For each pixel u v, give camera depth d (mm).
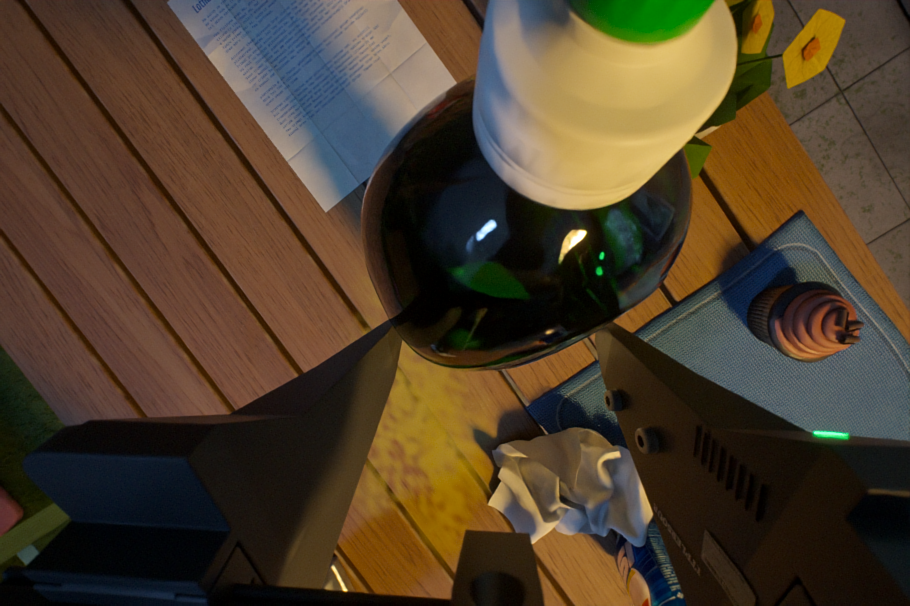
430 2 318
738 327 328
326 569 88
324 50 327
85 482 54
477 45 319
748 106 311
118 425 55
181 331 361
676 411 78
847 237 317
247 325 357
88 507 58
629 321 335
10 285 367
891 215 996
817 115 983
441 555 369
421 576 372
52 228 359
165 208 350
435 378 351
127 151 347
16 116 350
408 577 373
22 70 345
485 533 55
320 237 344
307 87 331
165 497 55
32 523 579
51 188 355
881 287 319
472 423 353
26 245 362
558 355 342
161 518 58
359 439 100
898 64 959
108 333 366
